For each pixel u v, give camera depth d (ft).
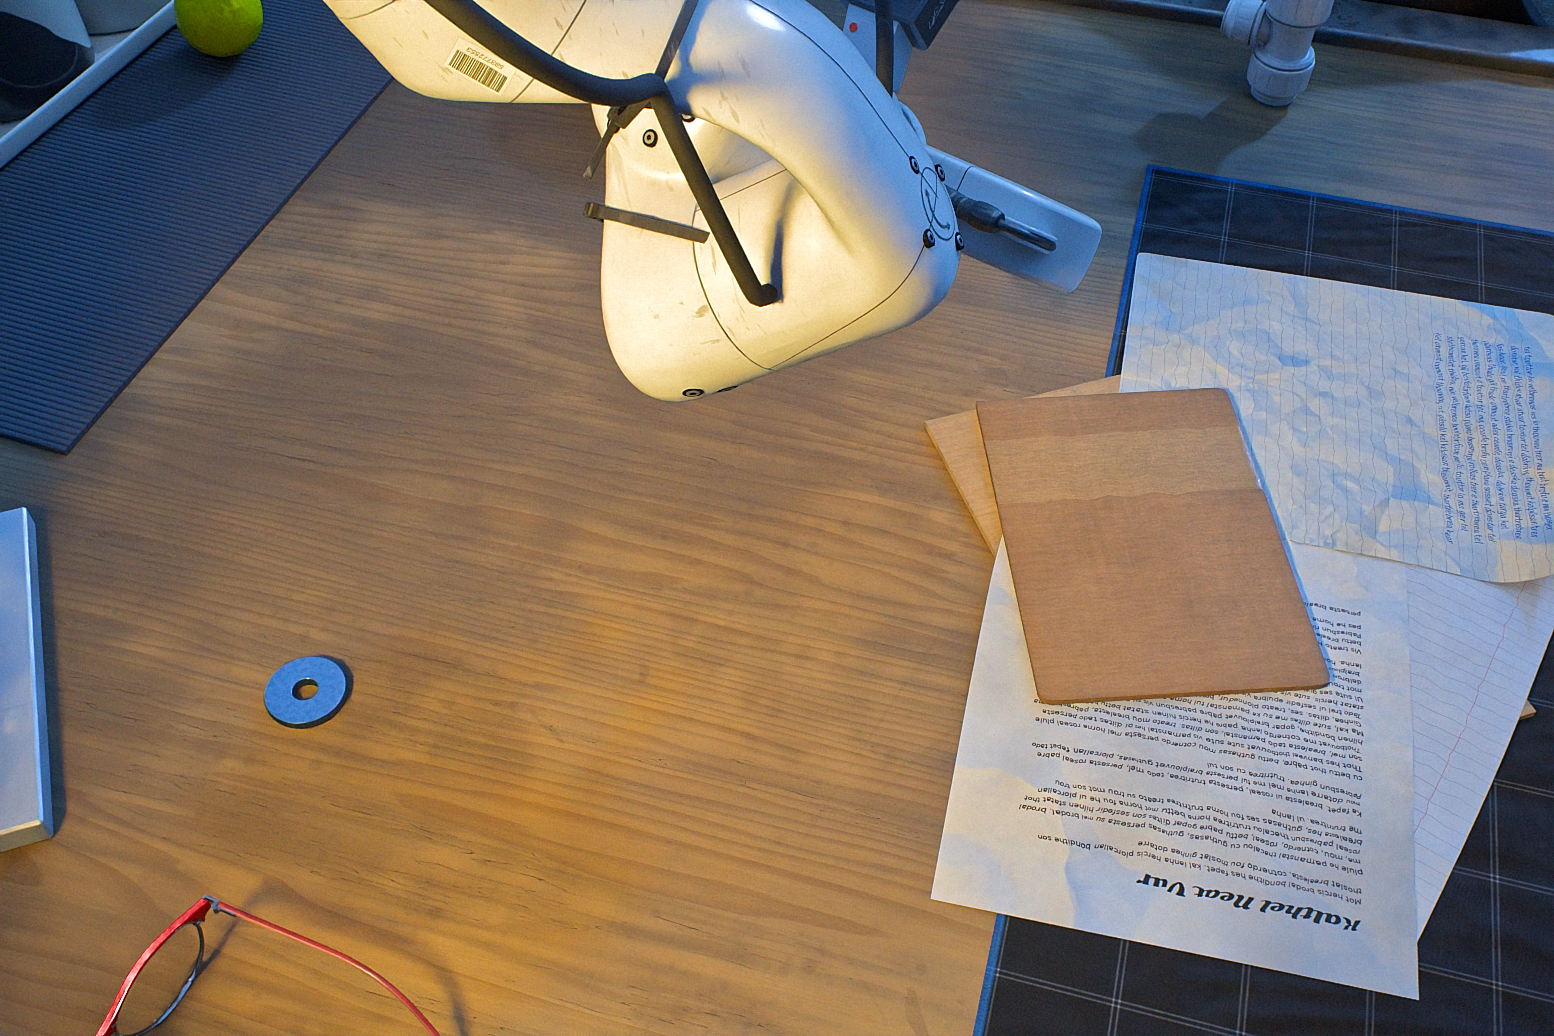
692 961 2.263
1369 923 2.298
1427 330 3.126
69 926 2.295
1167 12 3.841
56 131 3.524
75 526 2.790
